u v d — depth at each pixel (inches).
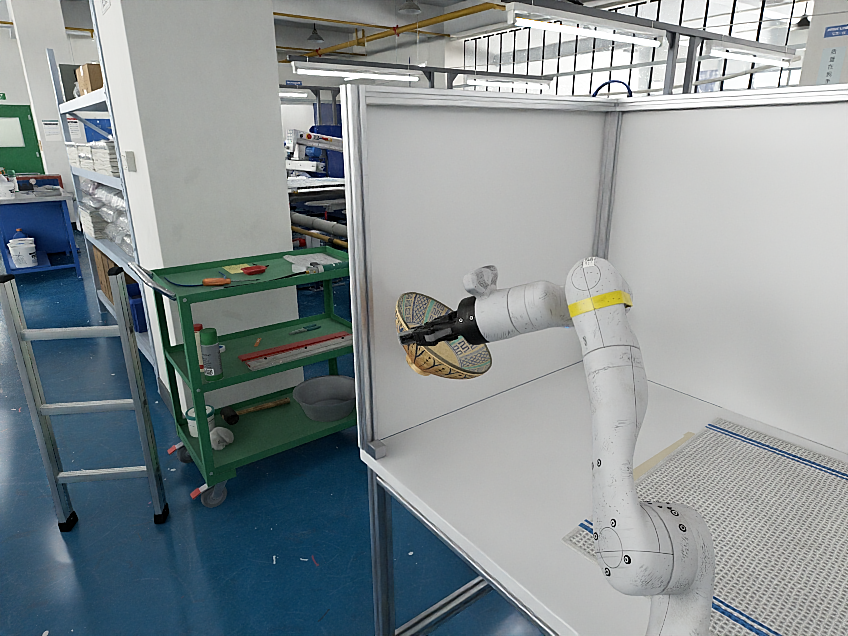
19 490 88.16
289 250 103.80
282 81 508.43
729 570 31.91
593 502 23.91
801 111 41.51
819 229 42.06
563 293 29.91
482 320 30.46
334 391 103.31
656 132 50.97
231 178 94.02
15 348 69.72
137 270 75.68
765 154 44.04
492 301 30.30
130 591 68.32
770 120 43.29
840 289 41.72
